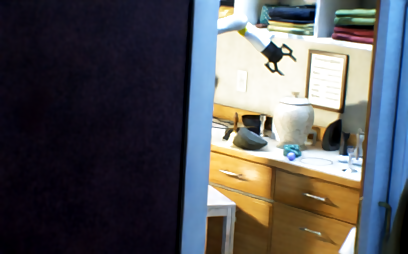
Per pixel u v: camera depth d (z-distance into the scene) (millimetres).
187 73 2261
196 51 2250
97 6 2035
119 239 2198
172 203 2302
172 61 2220
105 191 2142
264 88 5112
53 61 1978
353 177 4134
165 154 2256
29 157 1977
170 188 2288
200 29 2247
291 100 4562
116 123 2131
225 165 4622
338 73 4759
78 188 2085
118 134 2140
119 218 2187
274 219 4439
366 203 3013
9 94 1915
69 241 2093
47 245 2051
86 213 2114
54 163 2026
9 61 1902
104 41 2065
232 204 4299
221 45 5297
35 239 2025
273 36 4471
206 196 2370
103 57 2071
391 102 2980
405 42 2949
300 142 4609
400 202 1052
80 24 2011
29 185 1990
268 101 5101
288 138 4587
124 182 2179
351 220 4136
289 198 4364
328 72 4800
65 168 2050
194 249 2365
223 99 5326
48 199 2032
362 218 3030
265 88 5107
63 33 1984
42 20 1941
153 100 2198
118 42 2094
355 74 4698
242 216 4577
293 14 4562
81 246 2120
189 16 2234
